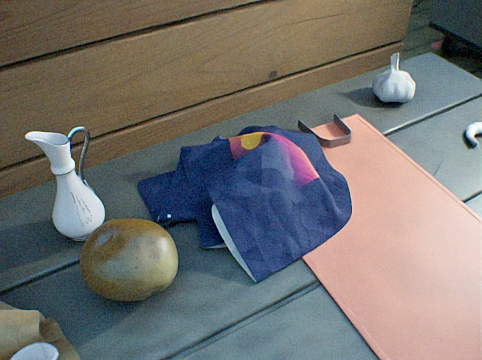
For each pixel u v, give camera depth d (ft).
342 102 2.390
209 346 1.425
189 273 1.627
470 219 1.778
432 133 2.191
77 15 1.944
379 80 2.324
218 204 1.637
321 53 2.772
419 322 1.462
